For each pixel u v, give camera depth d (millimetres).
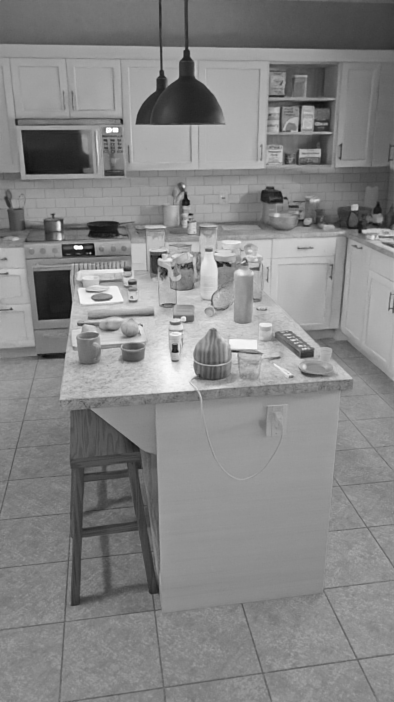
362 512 2782
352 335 4620
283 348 2227
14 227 4677
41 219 4828
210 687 1924
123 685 1932
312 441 2051
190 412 1935
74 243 4287
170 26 4494
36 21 4343
